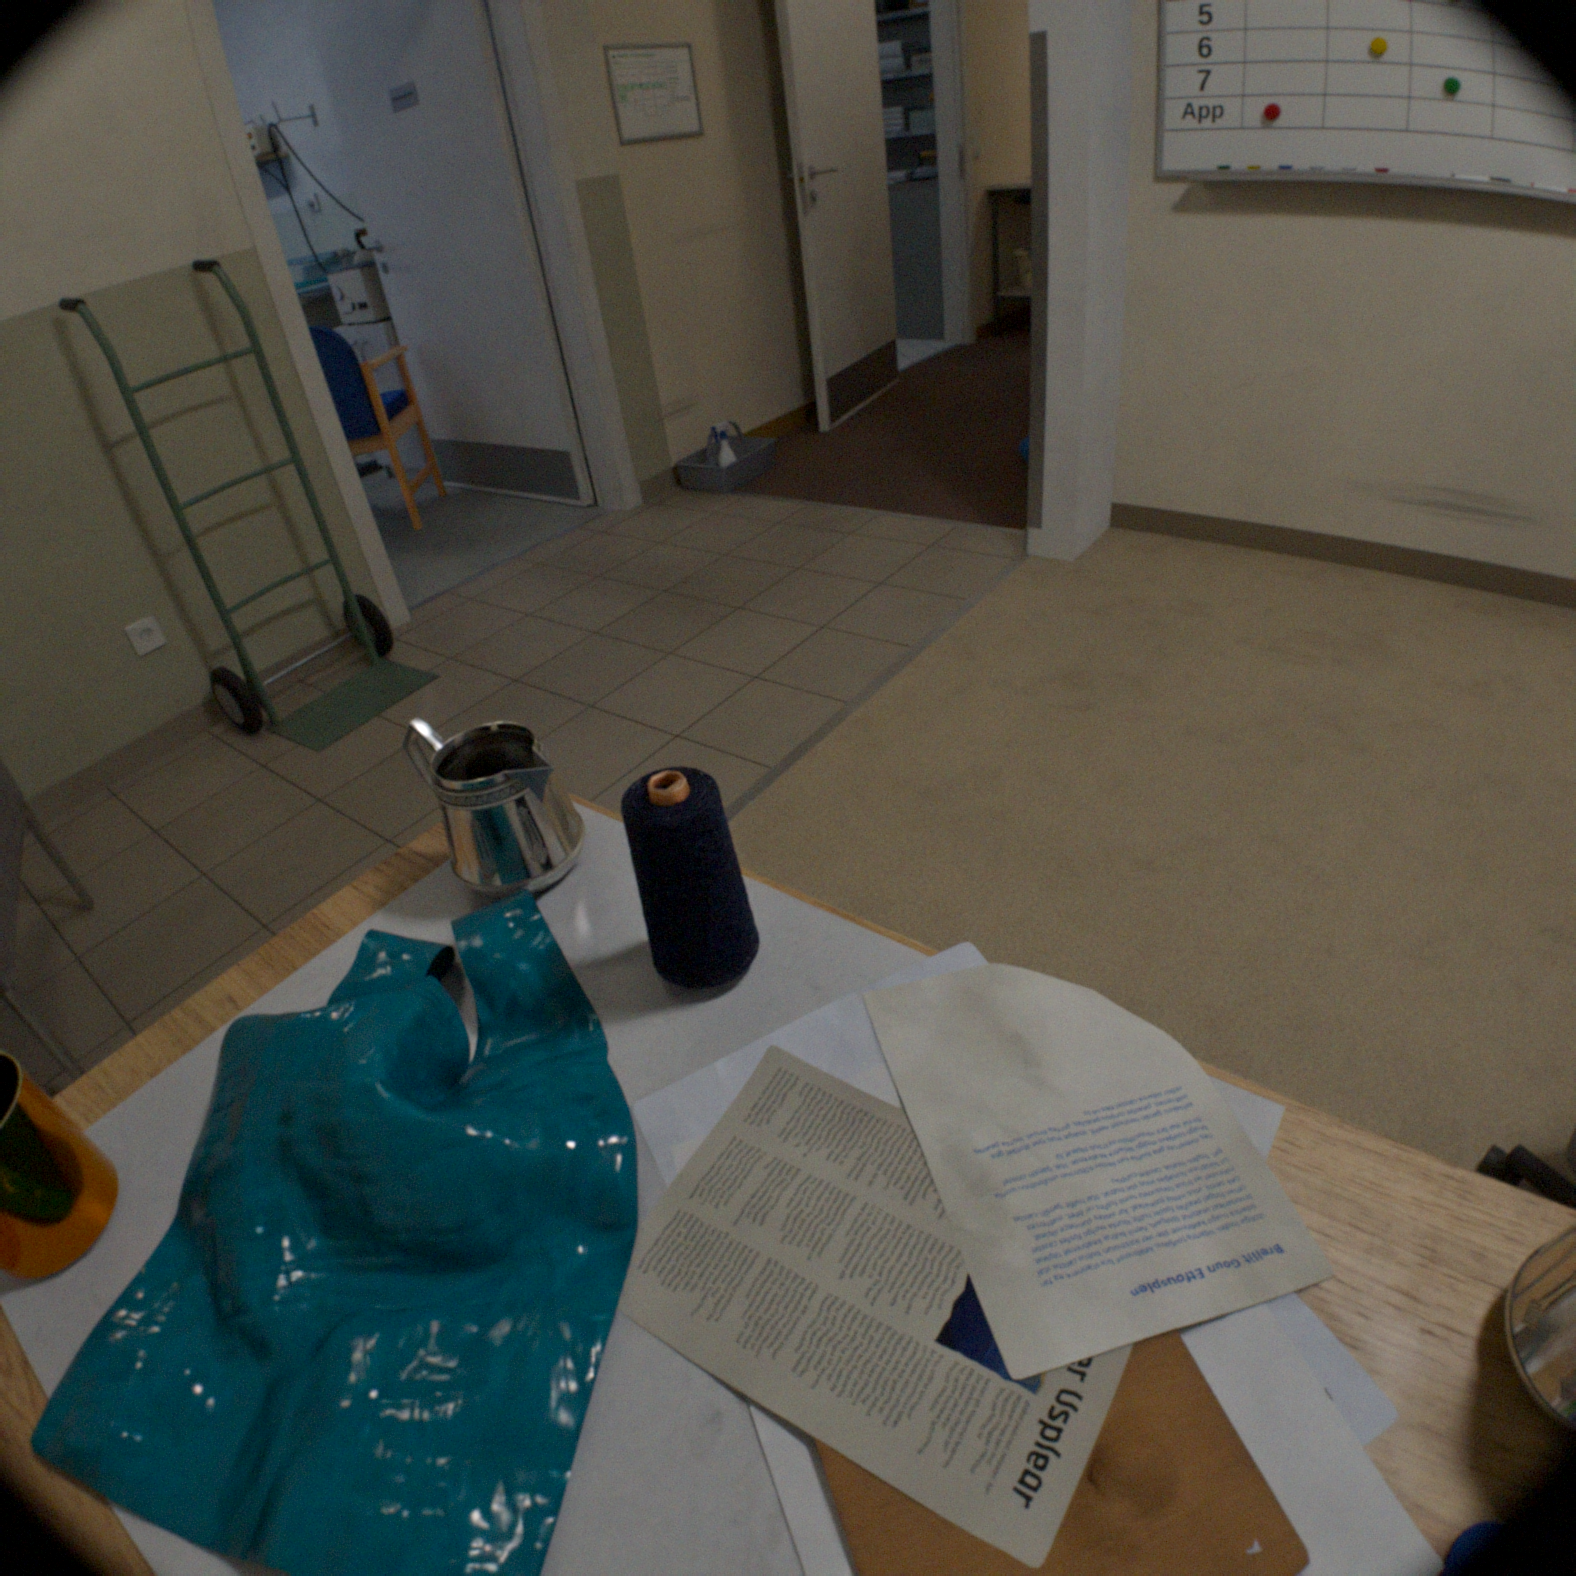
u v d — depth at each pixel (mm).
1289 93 1911
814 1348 352
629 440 3434
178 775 2292
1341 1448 296
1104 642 2252
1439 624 2141
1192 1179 392
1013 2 4624
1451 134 1750
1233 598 2362
